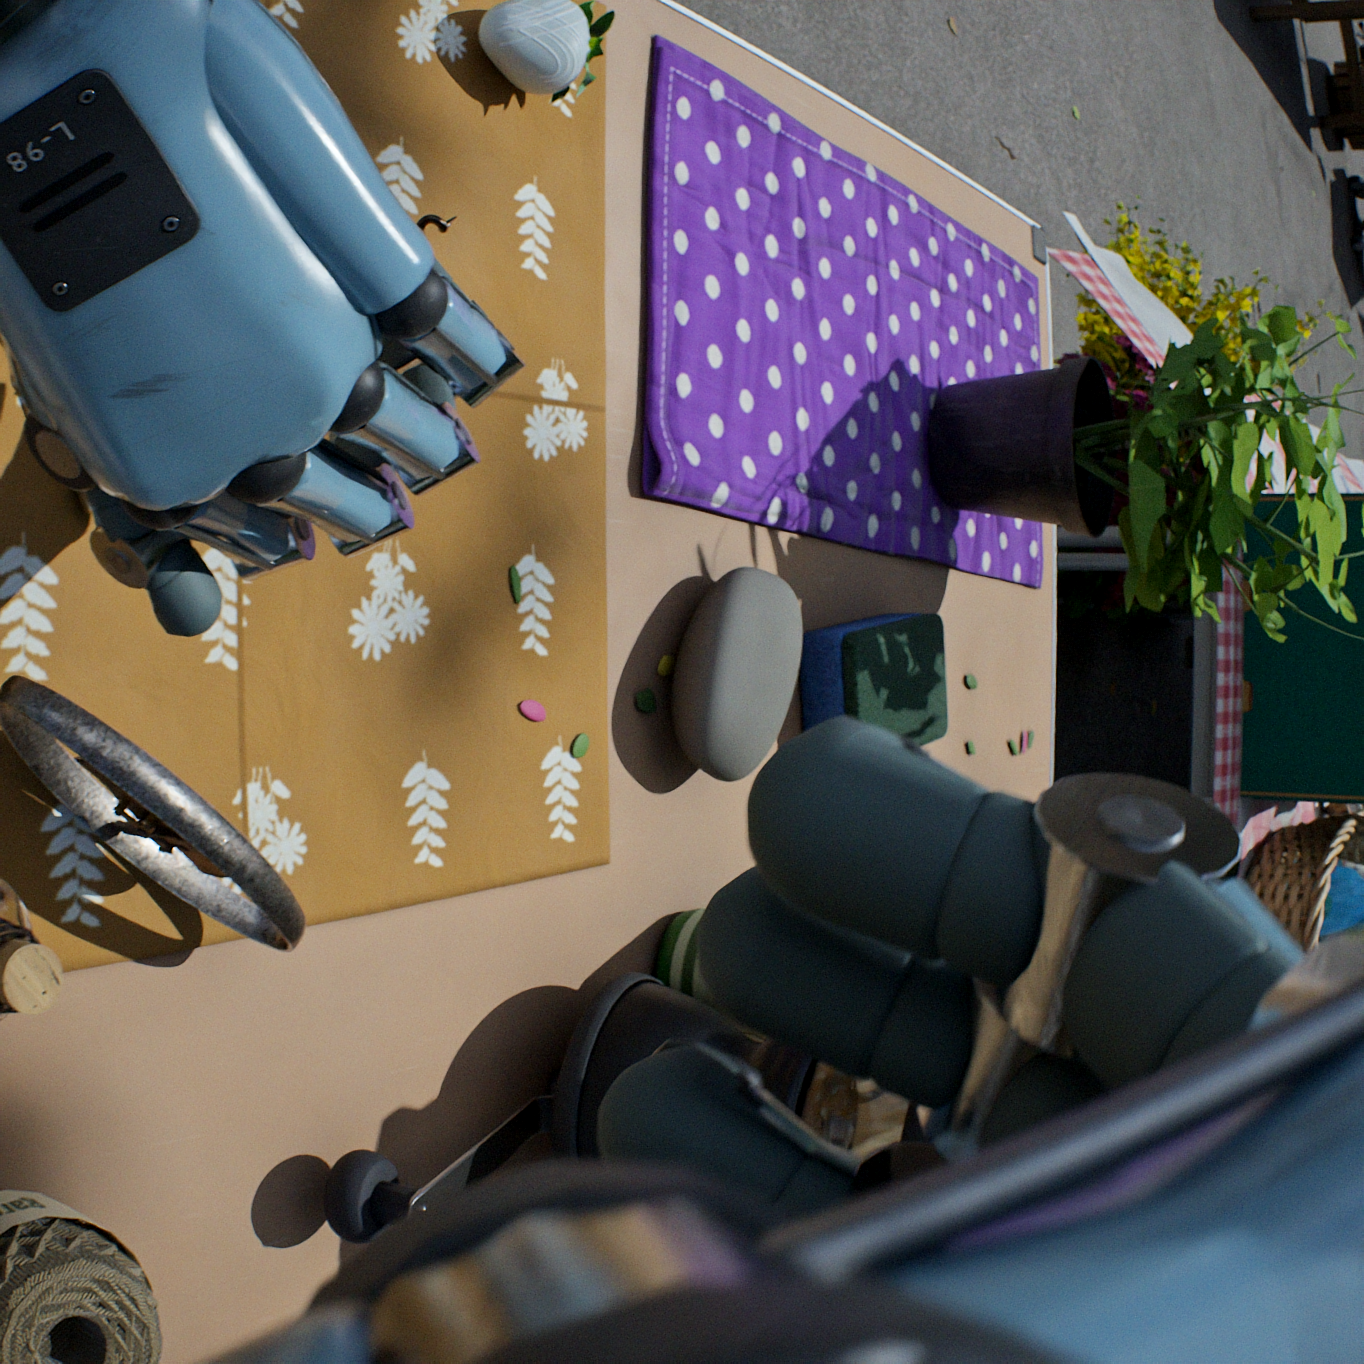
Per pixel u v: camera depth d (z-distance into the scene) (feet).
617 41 1.911
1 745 1.223
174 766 1.386
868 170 2.454
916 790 0.345
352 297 0.871
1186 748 11.647
